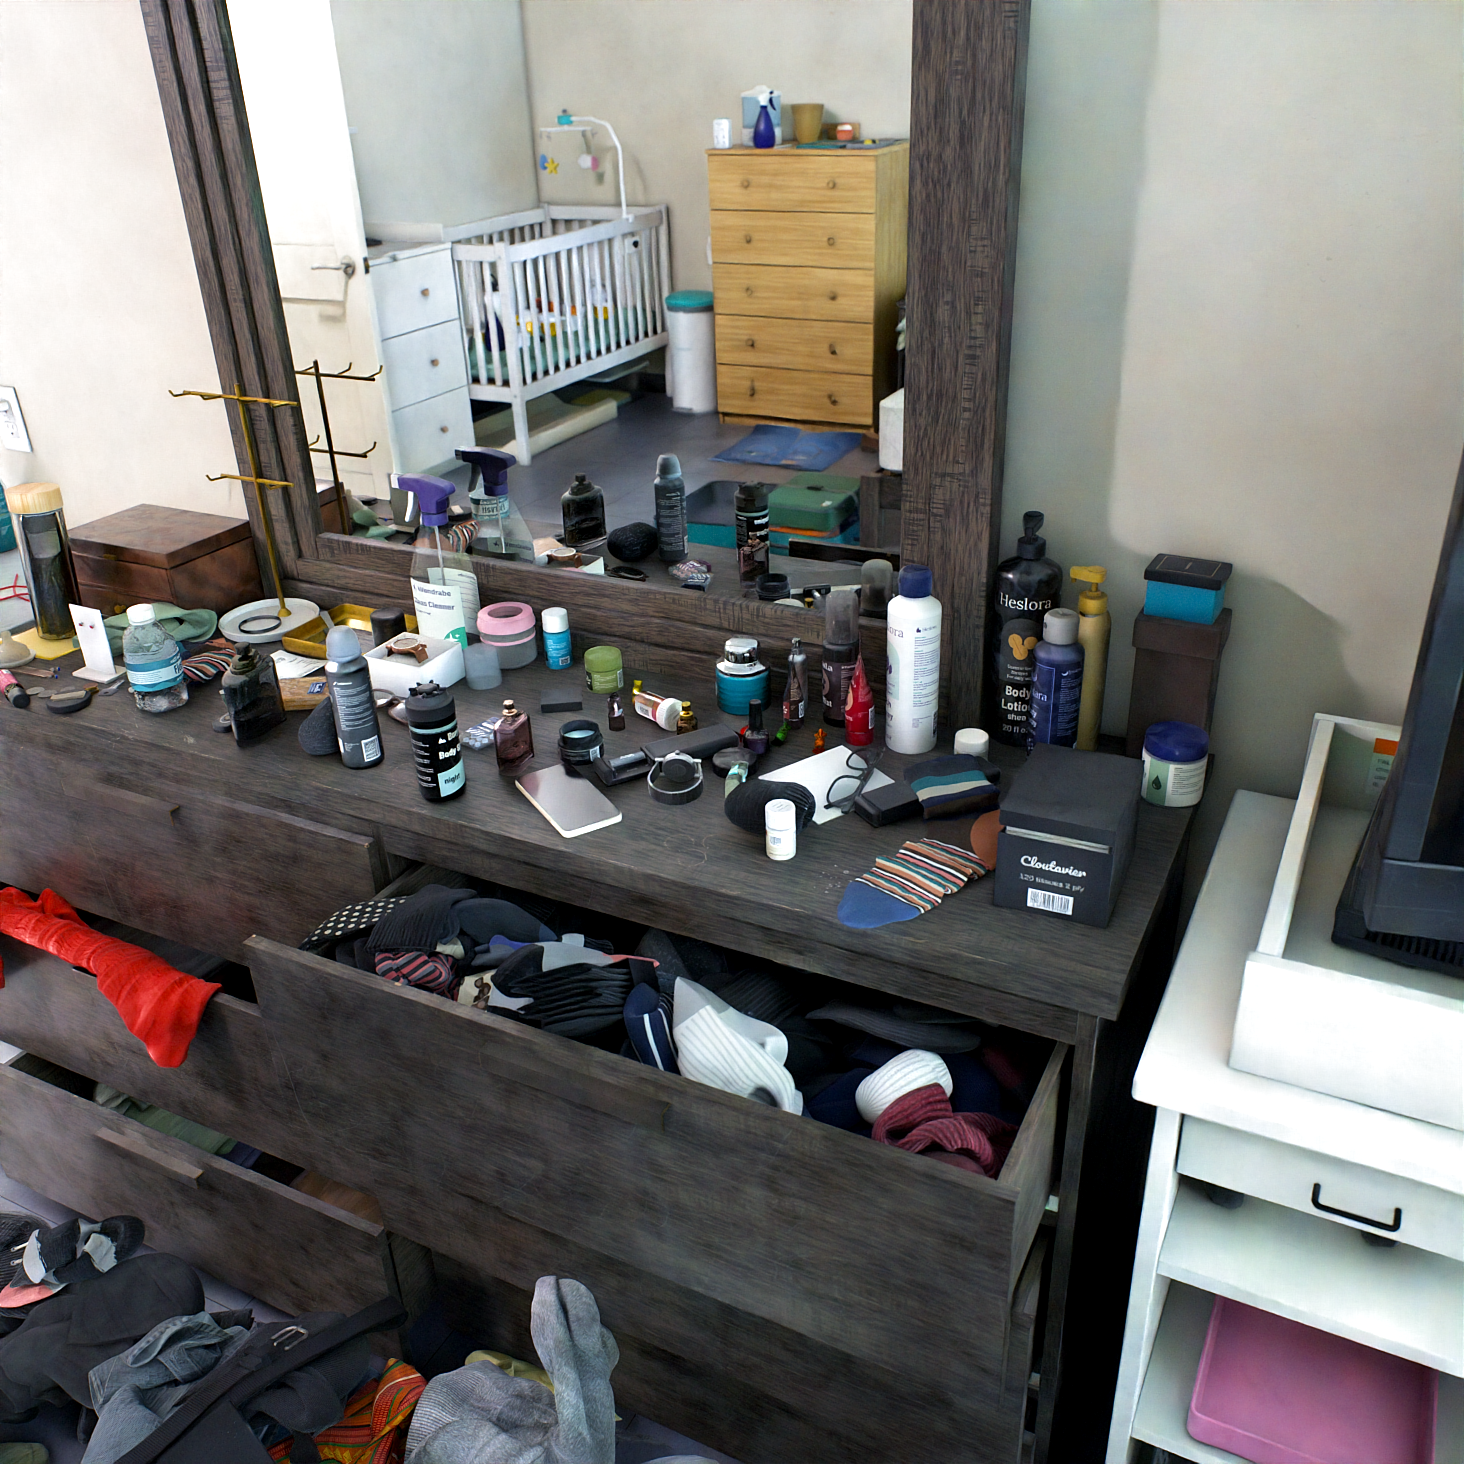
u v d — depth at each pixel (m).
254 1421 1.616
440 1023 1.306
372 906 1.515
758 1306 1.271
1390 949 1.249
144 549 1.975
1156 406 1.461
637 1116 1.204
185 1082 1.870
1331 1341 1.445
